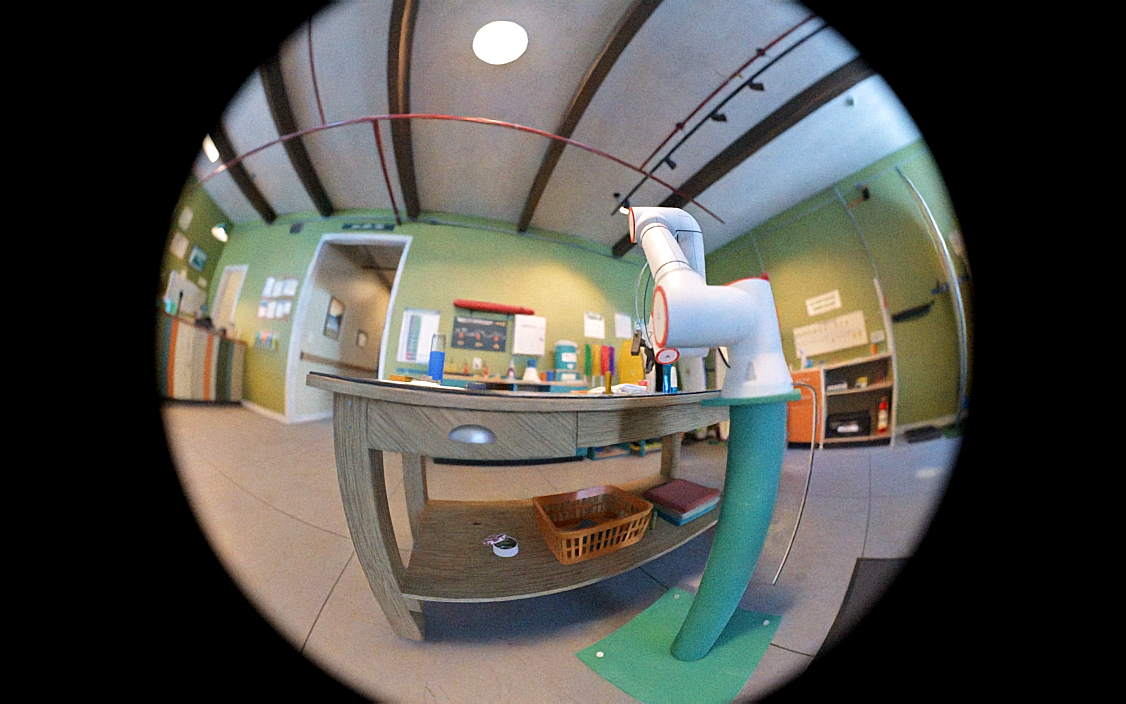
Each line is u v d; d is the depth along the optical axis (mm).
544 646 264
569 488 1651
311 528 388
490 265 2898
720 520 301
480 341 2660
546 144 1868
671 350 676
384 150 1522
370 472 312
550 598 500
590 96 1182
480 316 2732
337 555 350
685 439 3154
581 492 793
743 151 1358
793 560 335
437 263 2632
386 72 659
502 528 678
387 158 1644
